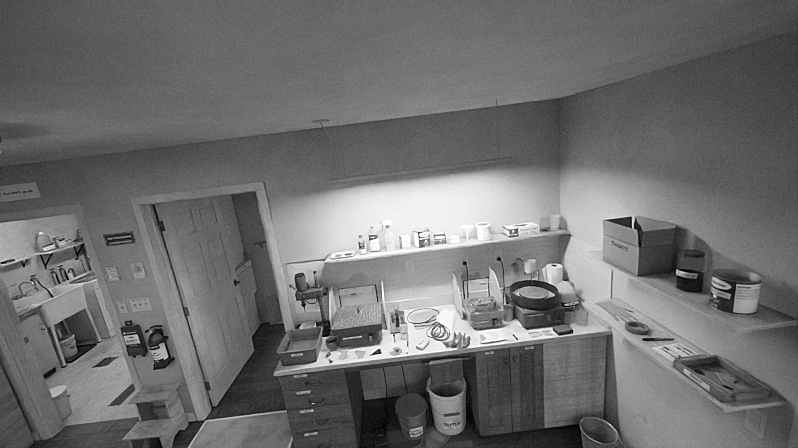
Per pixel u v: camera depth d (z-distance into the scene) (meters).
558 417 2.337
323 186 2.535
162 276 2.662
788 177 1.125
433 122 2.450
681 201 1.544
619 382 2.159
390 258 2.676
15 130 1.133
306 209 2.572
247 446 2.628
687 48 1.144
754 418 1.330
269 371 3.550
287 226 2.598
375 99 1.425
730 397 1.233
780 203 1.157
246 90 0.961
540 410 2.319
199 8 0.447
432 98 1.613
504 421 2.331
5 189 2.468
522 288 2.472
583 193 2.297
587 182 2.237
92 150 2.080
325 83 0.996
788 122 1.107
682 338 1.620
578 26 0.737
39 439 2.967
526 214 2.633
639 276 1.595
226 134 2.109
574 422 2.351
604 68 1.350
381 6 0.510
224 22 0.499
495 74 1.188
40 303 3.932
